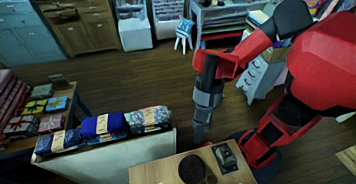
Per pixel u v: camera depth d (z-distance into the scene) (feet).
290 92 2.043
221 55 1.384
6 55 7.375
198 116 1.572
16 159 4.189
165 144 2.984
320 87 1.601
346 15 1.537
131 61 8.089
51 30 7.274
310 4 4.943
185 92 6.725
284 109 2.382
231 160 2.027
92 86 6.944
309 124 2.239
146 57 8.307
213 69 1.297
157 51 8.658
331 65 1.413
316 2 5.773
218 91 1.459
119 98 6.506
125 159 3.024
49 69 7.685
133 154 2.946
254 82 5.703
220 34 8.136
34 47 7.422
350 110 1.611
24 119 3.384
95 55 8.428
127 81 7.149
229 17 7.673
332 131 5.535
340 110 1.653
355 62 1.304
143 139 2.597
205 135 5.442
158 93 6.687
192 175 1.903
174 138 2.887
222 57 1.370
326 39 1.435
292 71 1.784
